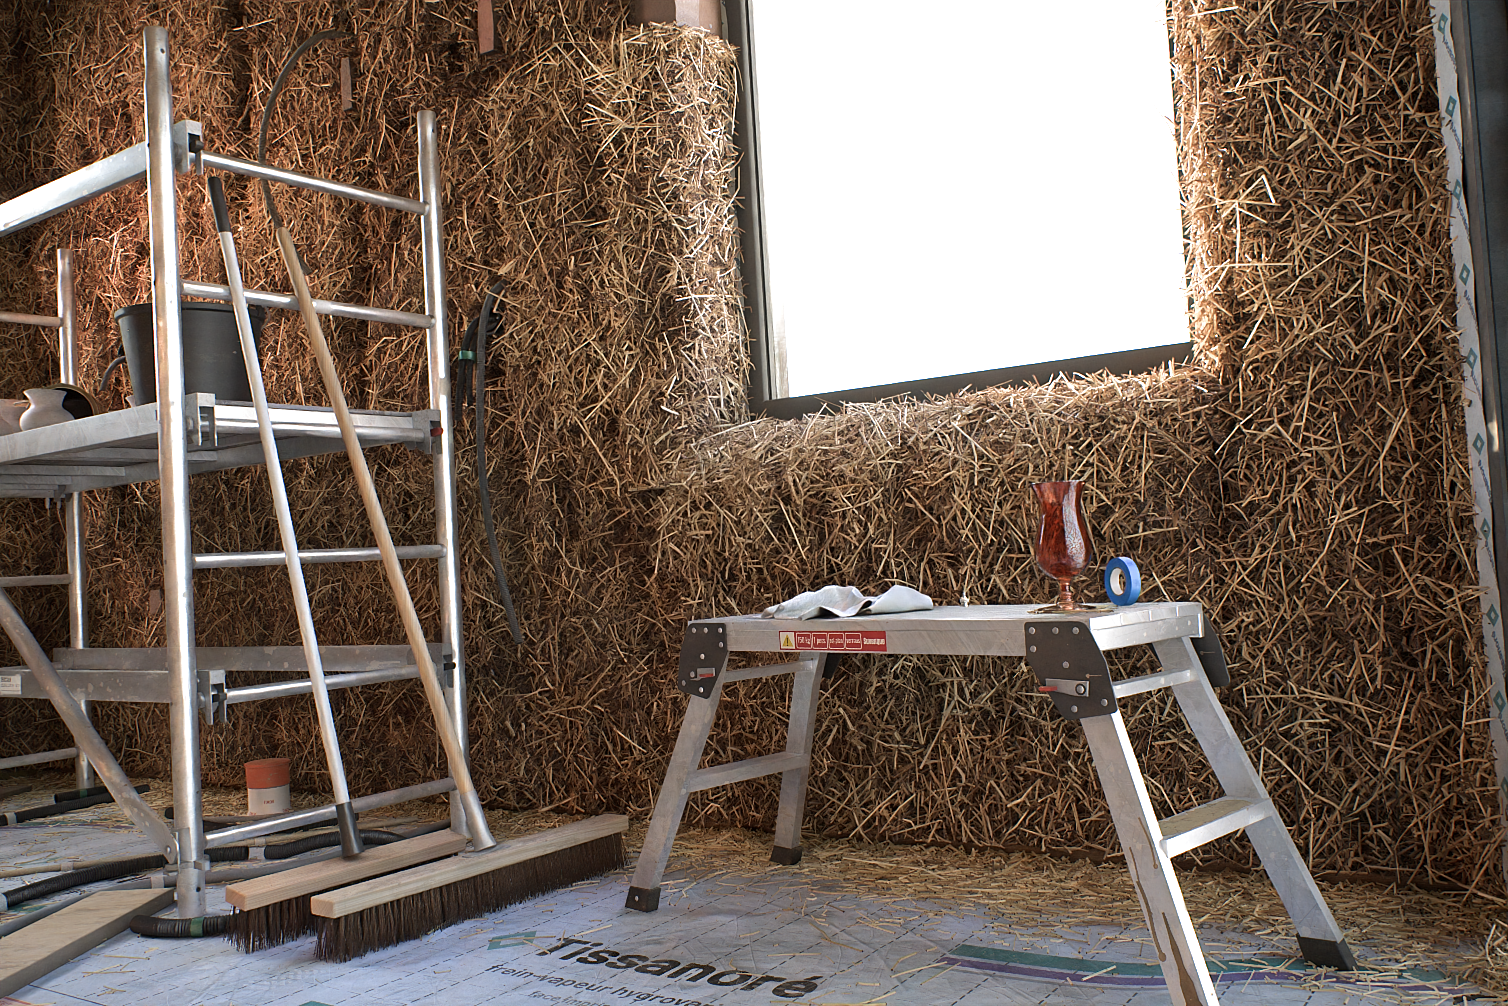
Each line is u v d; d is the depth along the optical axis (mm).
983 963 1840
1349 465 2025
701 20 2839
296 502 3462
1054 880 2228
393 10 3191
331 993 1881
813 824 2544
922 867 2304
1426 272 1933
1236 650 2124
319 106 3375
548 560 2971
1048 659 1669
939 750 2406
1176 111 2344
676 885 2385
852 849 2502
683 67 2754
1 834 3307
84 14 4054
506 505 3073
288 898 2155
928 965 1825
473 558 3034
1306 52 2011
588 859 2495
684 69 2753
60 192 2736
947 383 2598
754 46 2915
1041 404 2329
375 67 3272
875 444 2444
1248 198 2068
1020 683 2322
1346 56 1998
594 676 2858
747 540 2581
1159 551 2206
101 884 2667
